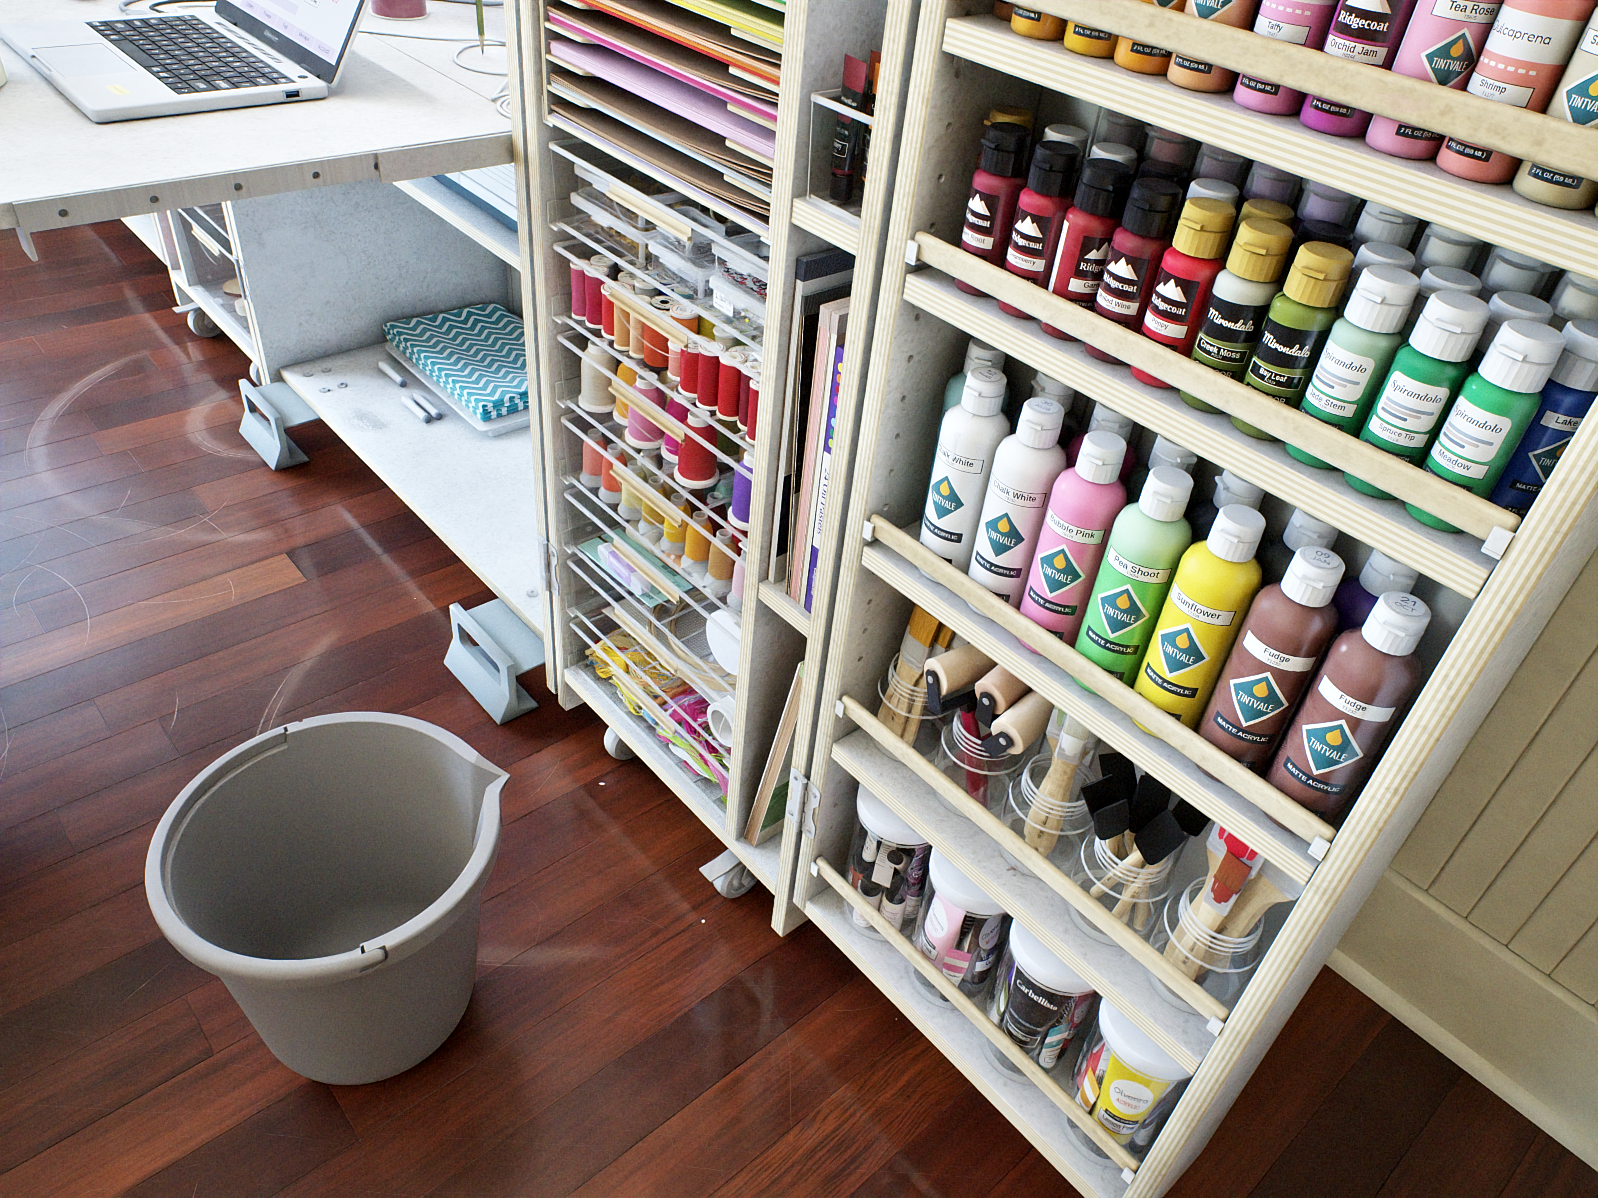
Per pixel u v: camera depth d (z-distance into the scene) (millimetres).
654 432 1137
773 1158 1100
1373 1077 1230
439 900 946
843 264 874
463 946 1046
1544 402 536
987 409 782
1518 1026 1193
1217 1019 787
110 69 1066
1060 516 746
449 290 2117
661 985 1233
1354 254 609
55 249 2481
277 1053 1052
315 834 1143
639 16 882
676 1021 1202
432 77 1187
